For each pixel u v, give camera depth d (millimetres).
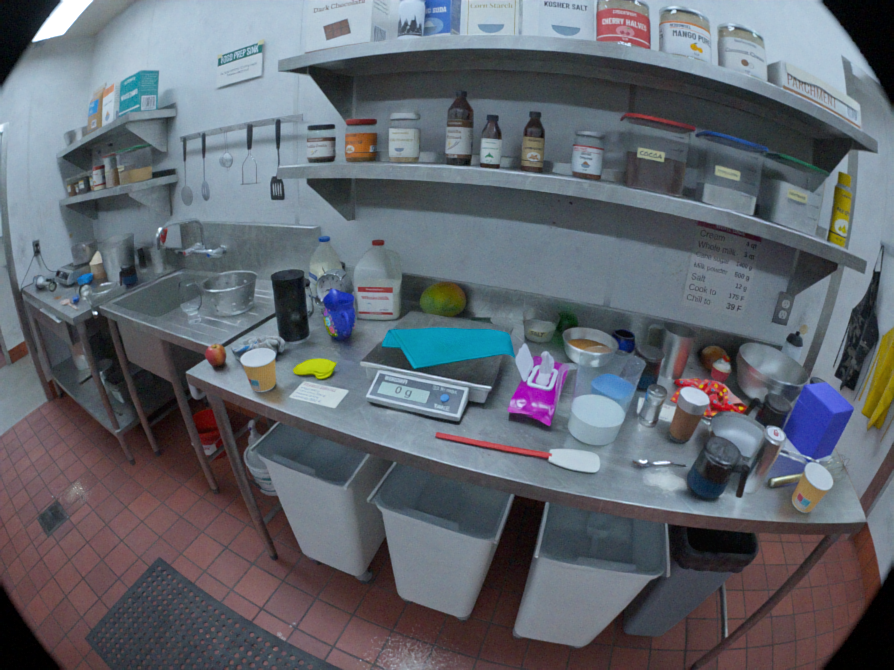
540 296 1334
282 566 1392
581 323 1319
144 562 1234
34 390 2115
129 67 1559
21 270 1678
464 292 1423
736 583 1224
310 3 959
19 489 1265
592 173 955
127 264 1627
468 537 870
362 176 1081
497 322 1370
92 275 1700
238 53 1327
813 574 1099
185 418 1466
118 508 1449
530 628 1007
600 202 1171
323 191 1272
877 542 900
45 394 2011
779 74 622
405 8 865
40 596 789
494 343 1079
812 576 1091
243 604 1194
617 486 705
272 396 930
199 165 1649
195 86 1474
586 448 809
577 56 898
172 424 2096
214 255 1628
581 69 994
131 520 1411
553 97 1082
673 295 1198
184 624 1034
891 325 1254
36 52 1046
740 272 1068
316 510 1108
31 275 1779
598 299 1300
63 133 1706
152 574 1194
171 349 1347
